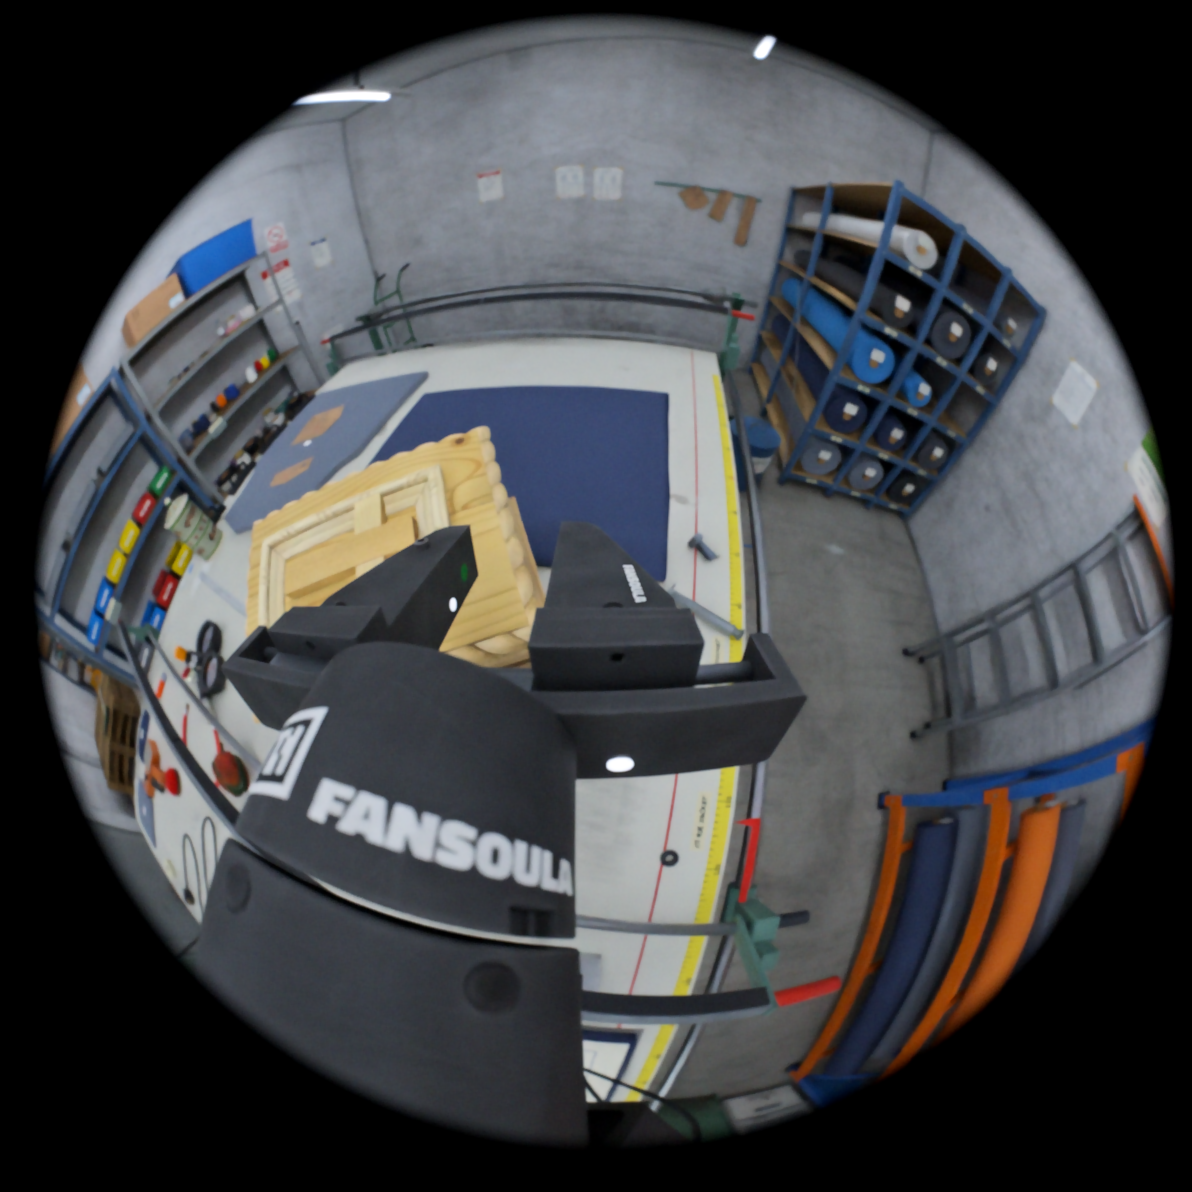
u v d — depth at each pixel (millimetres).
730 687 60
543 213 1556
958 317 589
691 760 66
